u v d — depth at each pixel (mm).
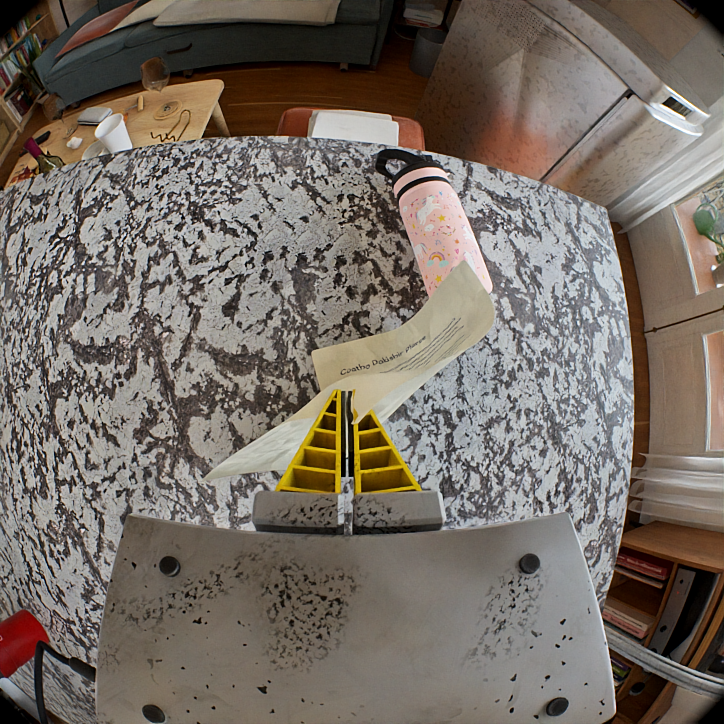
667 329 1175
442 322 354
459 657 59
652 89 346
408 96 1334
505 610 68
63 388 336
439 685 54
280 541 84
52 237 354
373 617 69
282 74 1267
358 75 1320
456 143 1053
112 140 594
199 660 54
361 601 72
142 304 367
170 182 391
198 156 401
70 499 317
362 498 102
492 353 418
